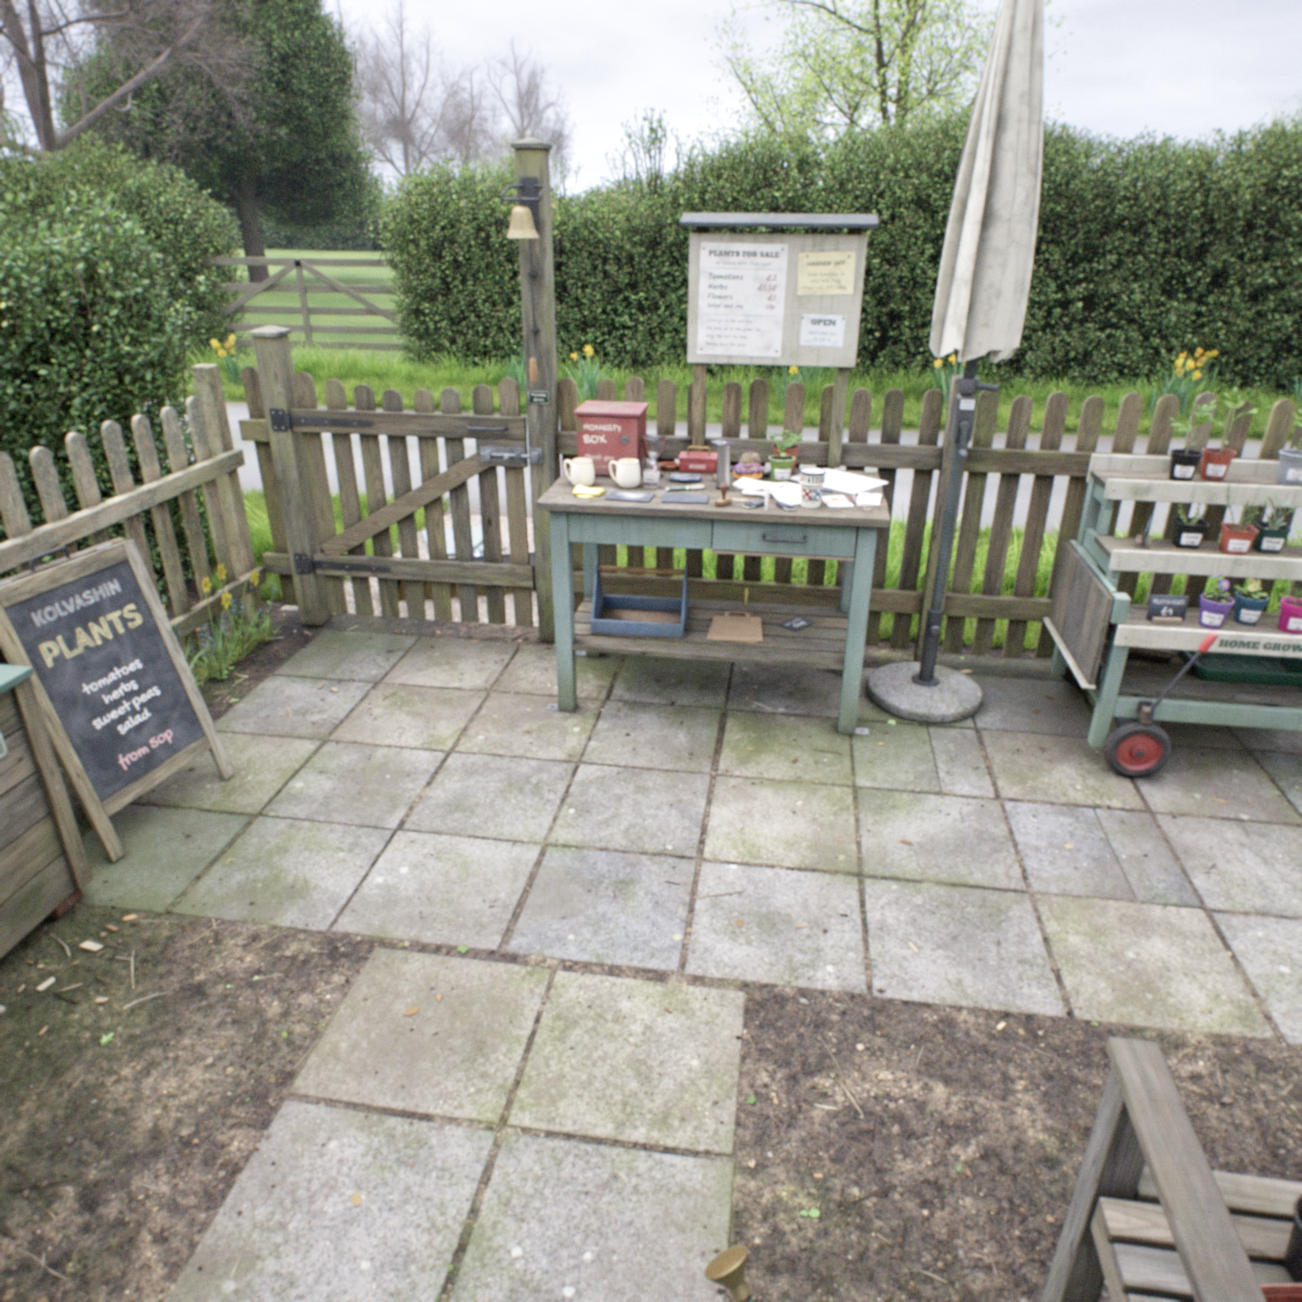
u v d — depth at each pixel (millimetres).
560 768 3055
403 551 3906
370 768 3047
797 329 3267
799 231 9041
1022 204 2706
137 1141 1826
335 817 2799
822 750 3170
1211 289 8892
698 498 3068
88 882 2446
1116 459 3219
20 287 4099
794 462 3376
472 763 3078
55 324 3812
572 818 2802
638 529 3068
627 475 3164
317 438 3751
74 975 2218
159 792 2912
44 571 2480
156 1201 1713
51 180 10252
